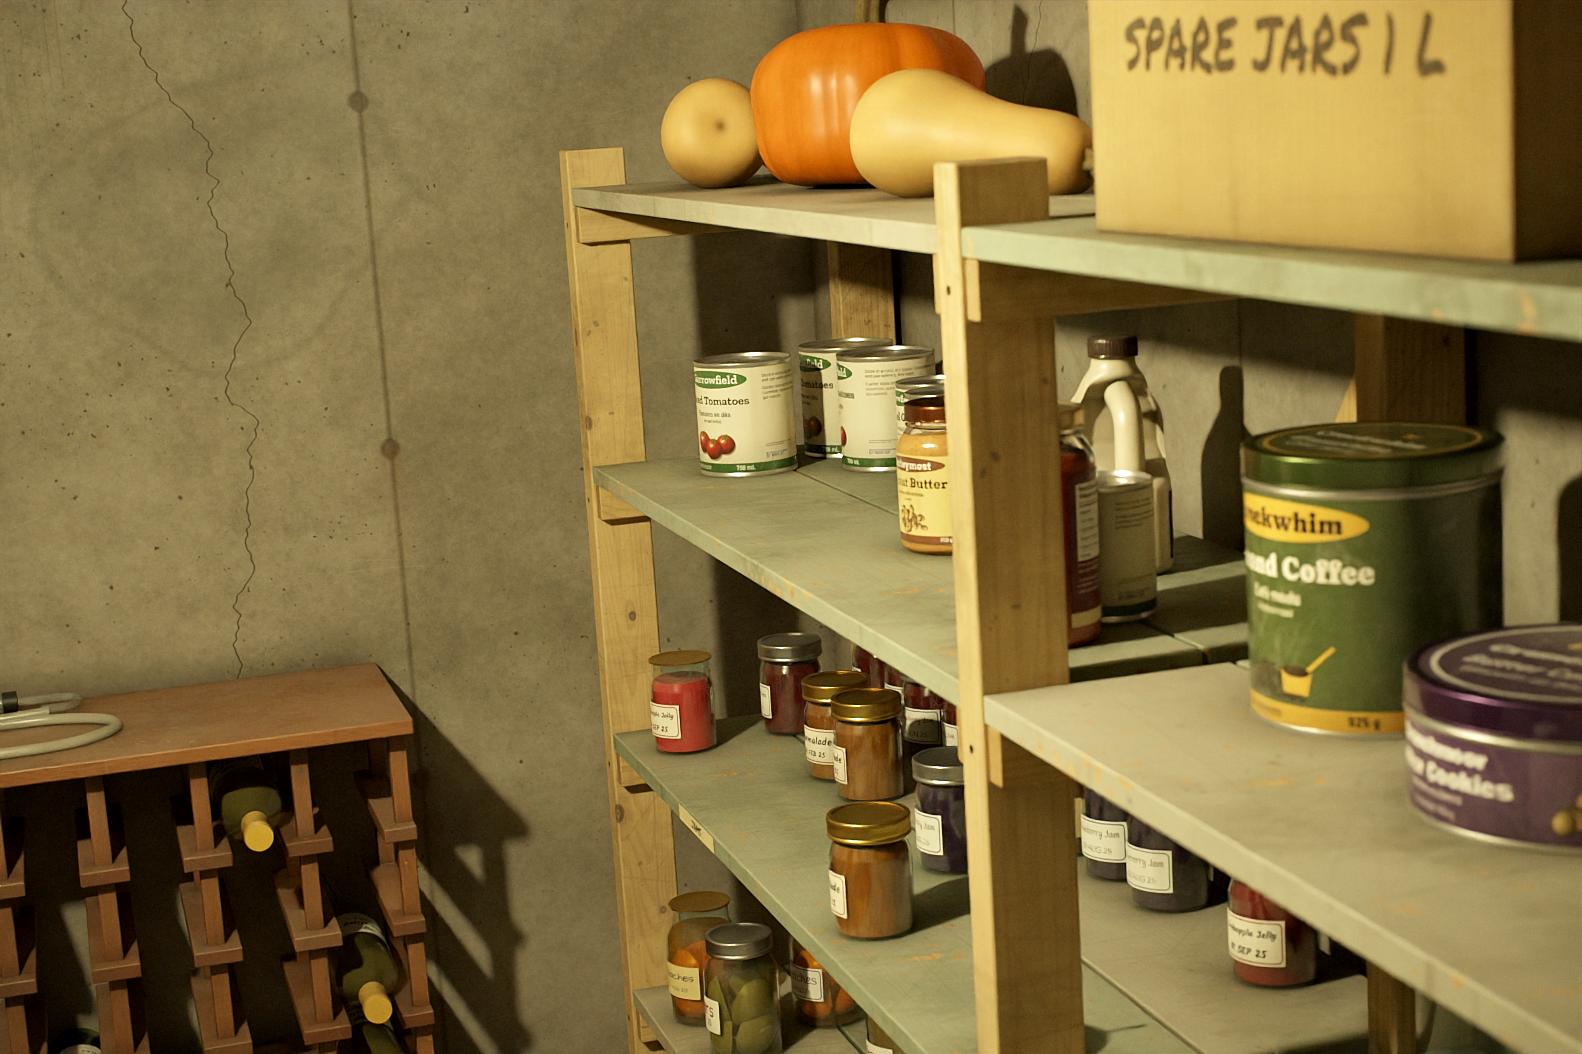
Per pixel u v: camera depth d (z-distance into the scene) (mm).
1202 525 2095
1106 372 1925
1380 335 1637
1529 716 1204
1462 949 1092
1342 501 1412
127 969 2658
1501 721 1214
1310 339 1880
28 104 2776
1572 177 1047
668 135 2342
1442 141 1081
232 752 2637
